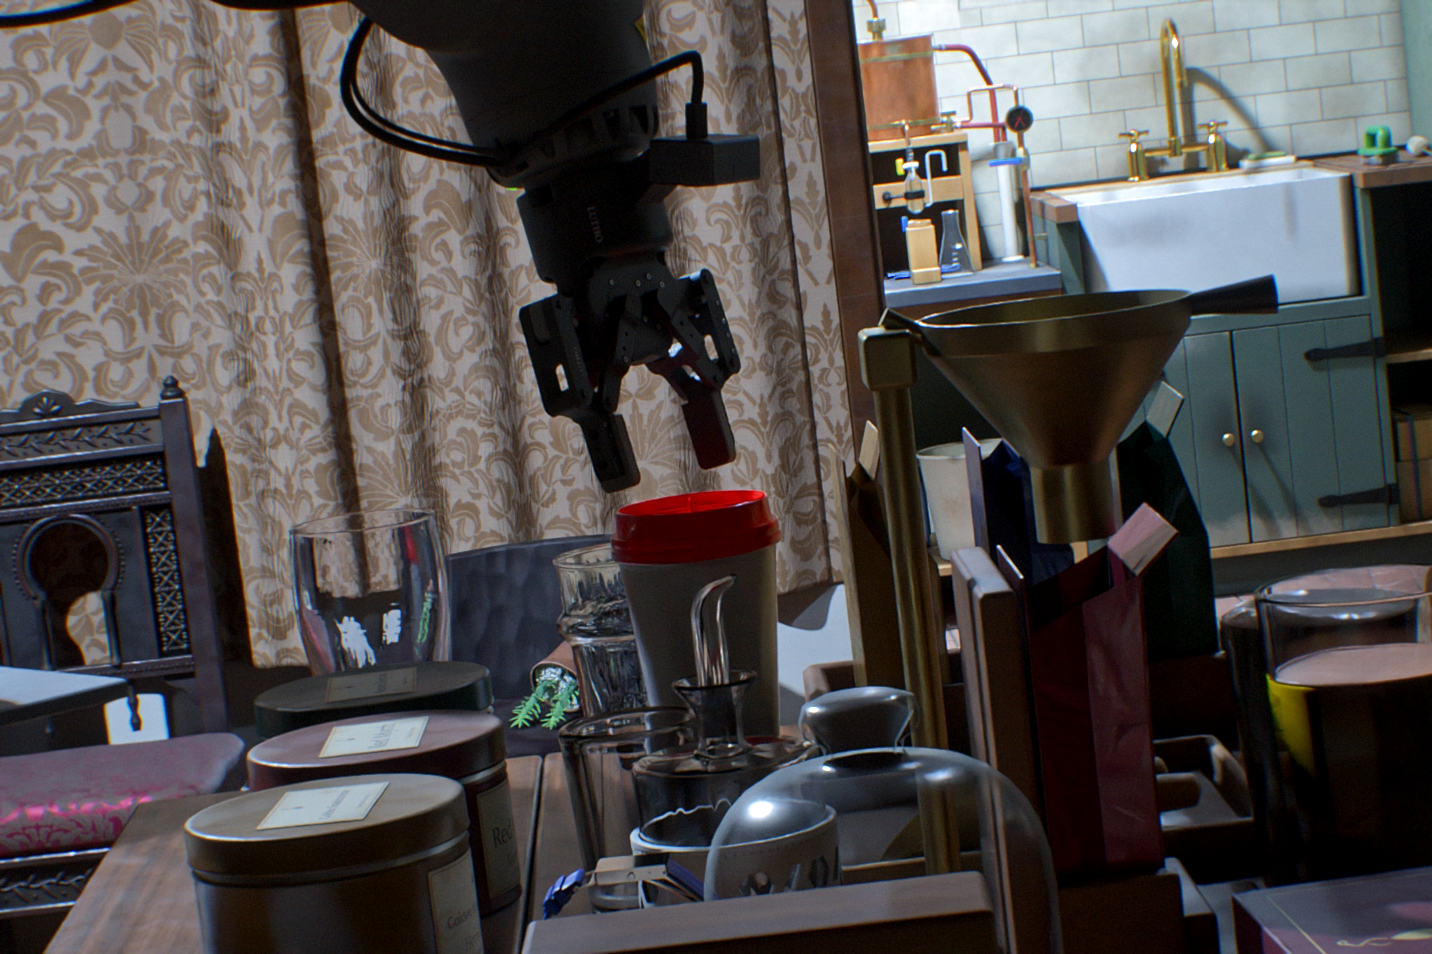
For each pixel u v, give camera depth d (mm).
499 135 1900
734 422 5210
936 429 8398
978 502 1940
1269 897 1324
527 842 1863
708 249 5179
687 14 5123
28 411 5081
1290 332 7787
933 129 7997
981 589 1380
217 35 5095
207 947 1573
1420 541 7910
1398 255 8375
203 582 5103
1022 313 1468
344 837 1529
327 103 5122
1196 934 1402
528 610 5102
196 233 5119
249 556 5176
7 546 5108
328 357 5139
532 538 5234
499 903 1719
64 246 5146
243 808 1603
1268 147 8323
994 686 1374
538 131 1889
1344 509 7844
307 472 5140
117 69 5111
